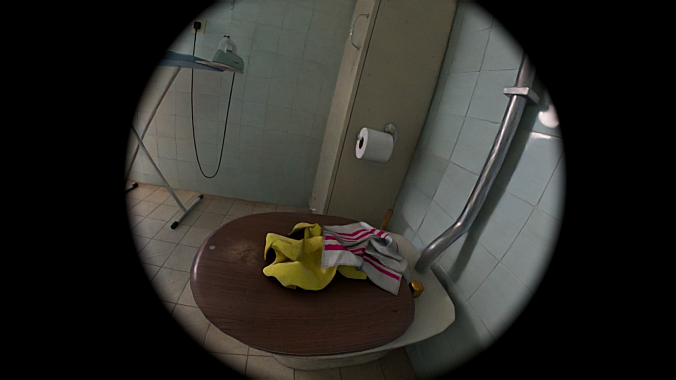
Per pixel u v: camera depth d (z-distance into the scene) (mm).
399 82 626
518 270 303
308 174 1263
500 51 387
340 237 413
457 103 549
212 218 968
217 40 811
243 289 265
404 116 684
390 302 313
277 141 1130
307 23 880
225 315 216
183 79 848
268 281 294
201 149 1038
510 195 356
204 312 211
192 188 1123
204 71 863
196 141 1011
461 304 417
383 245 462
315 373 444
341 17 898
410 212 734
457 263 467
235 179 1169
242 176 1172
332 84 1055
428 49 590
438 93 646
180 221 841
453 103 567
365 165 737
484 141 442
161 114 888
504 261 339
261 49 891
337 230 467
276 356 442
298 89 1029
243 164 1141
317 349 214
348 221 545
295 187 1283
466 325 382
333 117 903
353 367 484
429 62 611
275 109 1049
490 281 359
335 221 528
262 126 1072
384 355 518
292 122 1102
